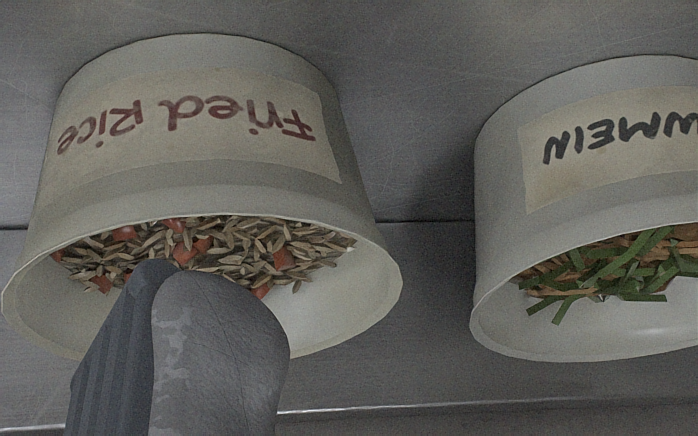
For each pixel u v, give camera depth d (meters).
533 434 0.398
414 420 0.393
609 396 0.396
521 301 0.385
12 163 0.350
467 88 0.338
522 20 0.309
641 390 0.399
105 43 0.297
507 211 0.326
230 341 0.073
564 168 0.314
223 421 0.069
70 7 0.282
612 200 0.300
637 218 0.294
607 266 0.338
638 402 0.404
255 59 0.296
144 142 0.272
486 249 0.335
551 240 0.305
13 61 0.301
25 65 0.303
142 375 0.069
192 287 0.076
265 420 0.072
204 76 0.285
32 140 0.338
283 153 0.277
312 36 0.304
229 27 0.297
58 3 0.281
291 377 0.378
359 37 0.307
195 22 0.293
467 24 0.307
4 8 0.280
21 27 0.288
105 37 0.295
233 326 0.075
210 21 0.293
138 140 0.273
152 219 0.254
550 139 0.323
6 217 0.382
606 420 0.406
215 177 0.265
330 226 0.267
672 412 0.412
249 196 0.262
